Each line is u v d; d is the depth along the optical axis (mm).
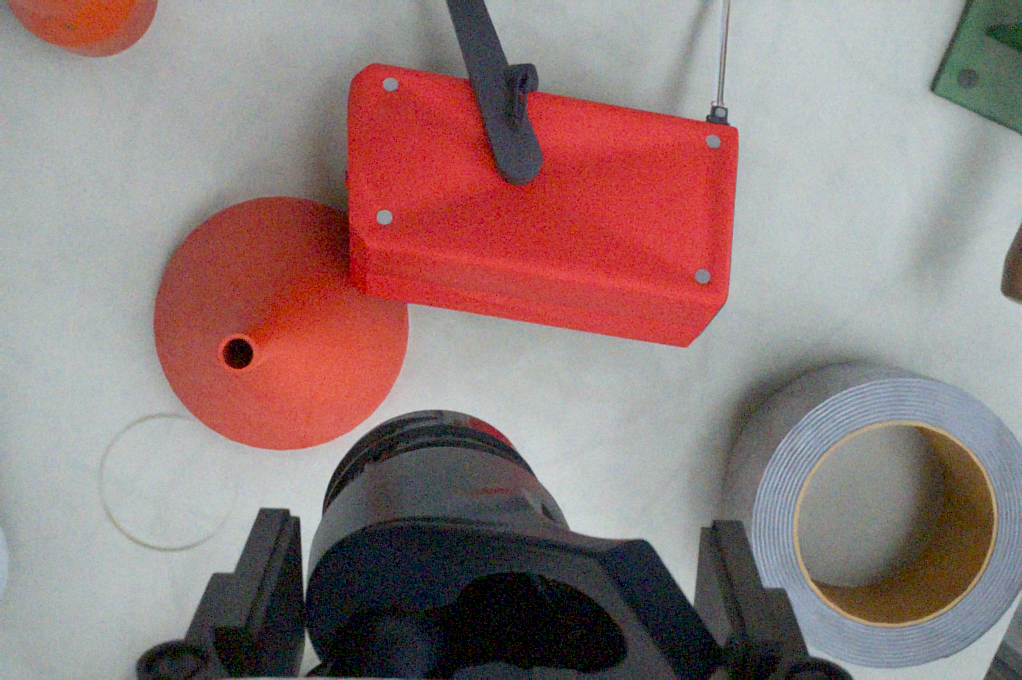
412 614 225
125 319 472
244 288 428
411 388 482
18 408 473
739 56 476
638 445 490
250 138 468
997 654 962
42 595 482
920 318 491
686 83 476
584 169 421
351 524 217
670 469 491
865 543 500
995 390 496
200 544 483
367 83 421
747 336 488
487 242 408
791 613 206
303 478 483
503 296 430
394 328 465
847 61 479
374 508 216
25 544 479
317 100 468
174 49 463
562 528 198
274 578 200
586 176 420
